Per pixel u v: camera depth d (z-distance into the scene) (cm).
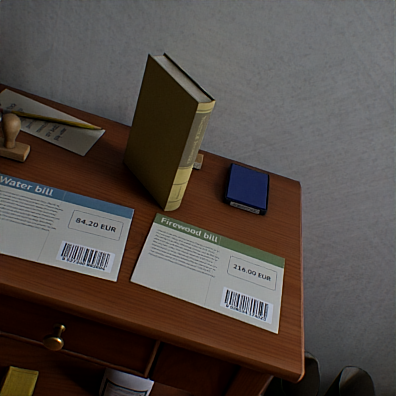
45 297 69.8
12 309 75.5
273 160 104.1
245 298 78.1
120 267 76.2
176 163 82.0
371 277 117.9
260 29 89.8
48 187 83.8
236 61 93.6
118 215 83.4
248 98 97.3
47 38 96.2
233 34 90.9
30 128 93.1
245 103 98.0
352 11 86.2
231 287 78.9
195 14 89.9
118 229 81.2
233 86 96.4
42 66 99.5
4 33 96.8
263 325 75.4
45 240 75.9
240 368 76.1
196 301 75.2
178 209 88.4
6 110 93.7
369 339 129.3
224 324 73.8
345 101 95.1
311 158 102.7
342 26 87.8
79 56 97.3
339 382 122.0
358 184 104.6
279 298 79.9
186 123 78.1
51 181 85.1
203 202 91.5
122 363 79.2
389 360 132.6
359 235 111.8
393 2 84.7
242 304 77.1
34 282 70.5
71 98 102.5
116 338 76.1
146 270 76.8
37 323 76.5
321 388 142.7
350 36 88.5
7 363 124.1
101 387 121.6
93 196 85.2
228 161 102.3
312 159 102.8
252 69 94.0
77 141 94.0
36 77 101.0
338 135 99.1
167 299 74.3
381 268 116.1
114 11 91.6
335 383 124.1
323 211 109.5
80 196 84.2
